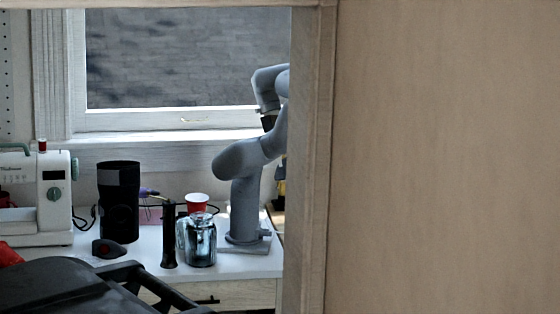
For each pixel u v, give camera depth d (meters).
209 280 3.874
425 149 1.266
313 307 1.767
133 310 2.617
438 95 1.219
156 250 4.016
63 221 4.009
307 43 1.678
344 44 1.597
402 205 1.356
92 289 2.731
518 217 1.019
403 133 1.343
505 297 1.055
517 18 1.008
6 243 3.865
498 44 1.052
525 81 0.995
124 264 2.879
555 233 0.945
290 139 1.817
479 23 1.097
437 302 1.243
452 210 1.187
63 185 3.973
